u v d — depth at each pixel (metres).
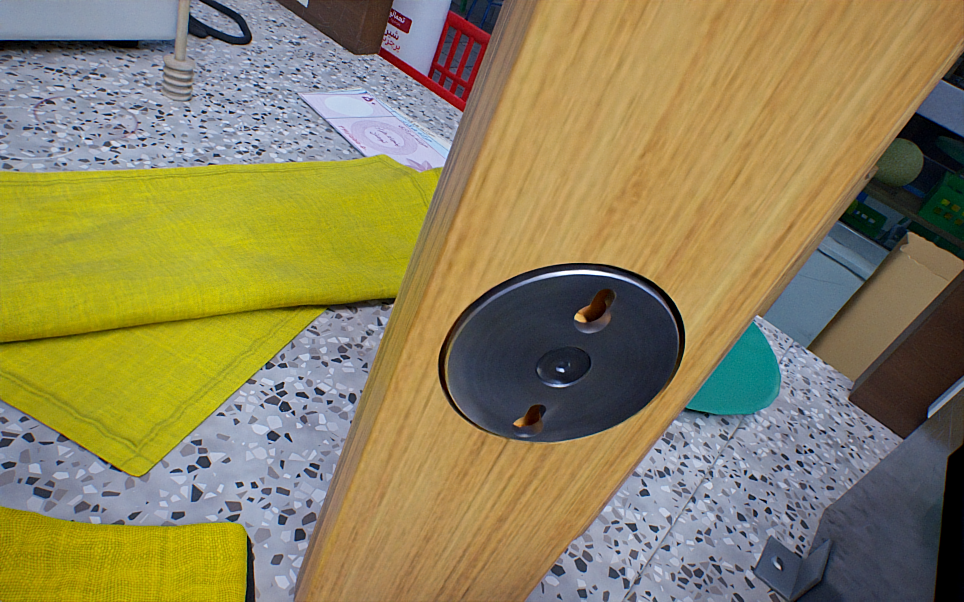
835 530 0.313
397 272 0.372
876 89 0.103
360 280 0.346
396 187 0.433
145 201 0.349
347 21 0.624
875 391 0.443
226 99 0.473
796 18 0.095
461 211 0.111
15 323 0.247
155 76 0.463
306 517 0.245
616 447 0.155
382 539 0.171
